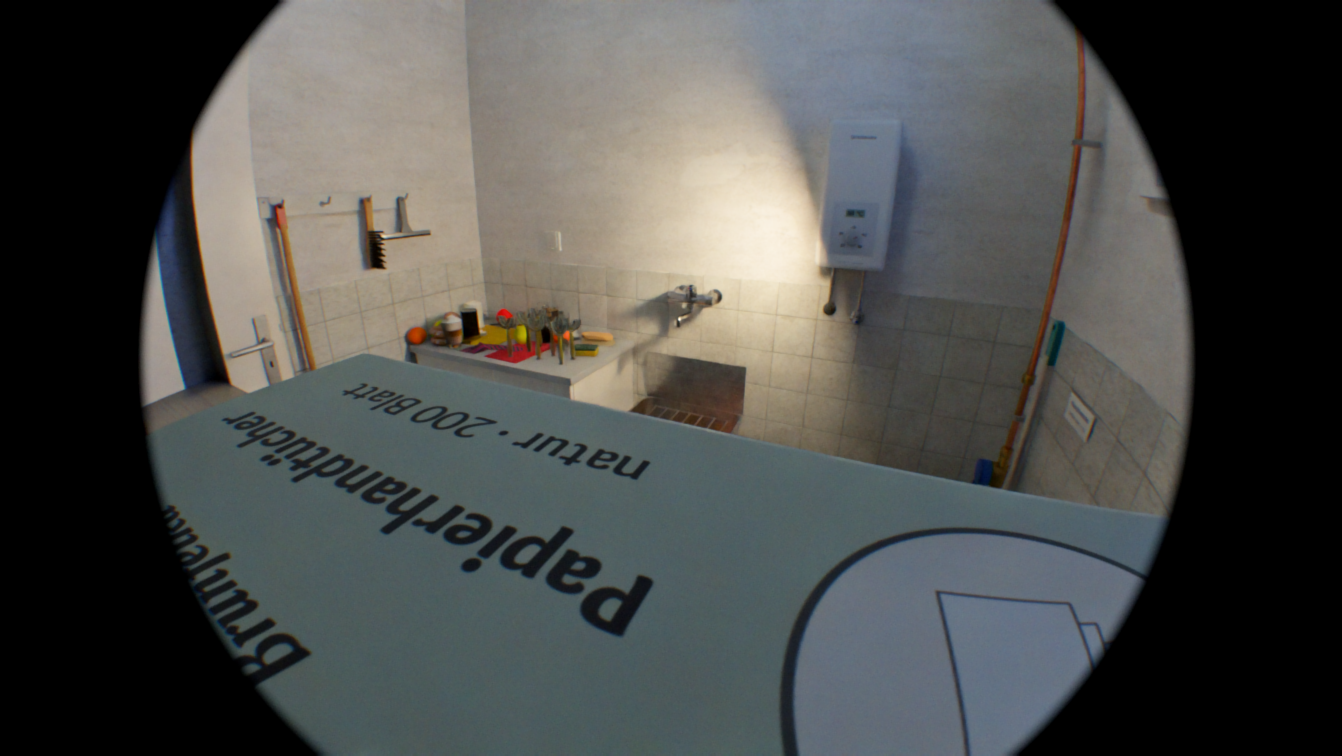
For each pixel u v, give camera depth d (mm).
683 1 1545
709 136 1668
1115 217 948
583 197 1956
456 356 1838
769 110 1557
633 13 1628
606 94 1772
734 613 61
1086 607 57
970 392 1562
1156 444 685
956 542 73
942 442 1655
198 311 360
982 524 77
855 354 1692
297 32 1280
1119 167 918
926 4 1259
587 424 111
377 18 1541
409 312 1948
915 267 1525
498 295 2316
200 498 75
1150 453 702
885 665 52
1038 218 1323
